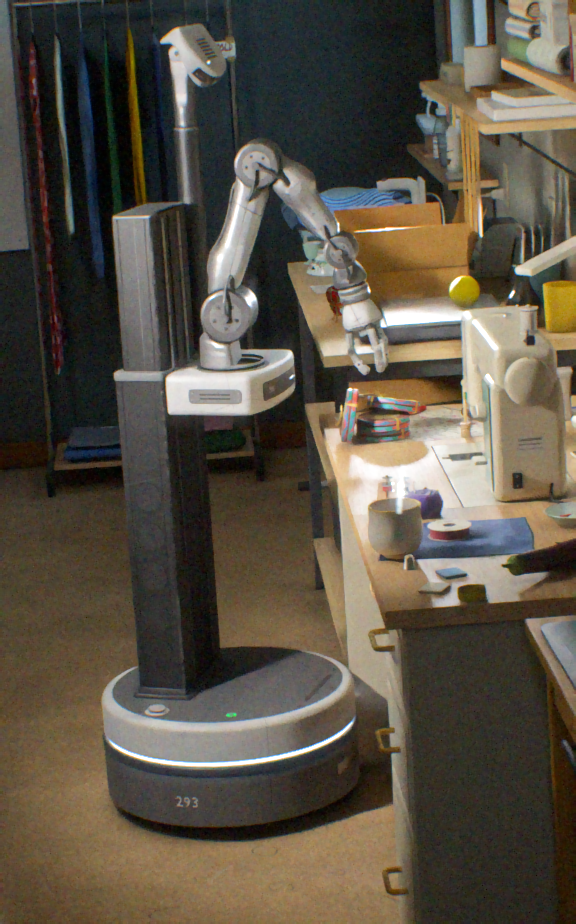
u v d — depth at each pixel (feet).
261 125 25.404
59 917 14.430
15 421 25.991
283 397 15.500
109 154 25.389
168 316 15.349
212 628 16.190
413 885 12.189
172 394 15.281
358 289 15.138
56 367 24.271
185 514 15.681
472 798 11.939
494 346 13.432
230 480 24.919
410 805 12.079
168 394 15.291
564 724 11.162
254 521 23.229
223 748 15.227
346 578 16.250
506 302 16.760
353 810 15.796
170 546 15.525
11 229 25.463
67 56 25.133
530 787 11.942
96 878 14.971
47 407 25.066
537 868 12.043
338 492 17.367
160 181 25.483
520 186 19.968
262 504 23.855
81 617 20.474
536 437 13.401
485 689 11.812
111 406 26.010
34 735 17.632
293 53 25.250
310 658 16.406
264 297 25.826
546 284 16.540
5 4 24.927
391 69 25.343
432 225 18.538
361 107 25.417
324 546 20.442
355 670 16.403
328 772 15.570
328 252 15.089
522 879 12.052
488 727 11.858
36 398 25.946
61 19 25.043
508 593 11.796
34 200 25.458
